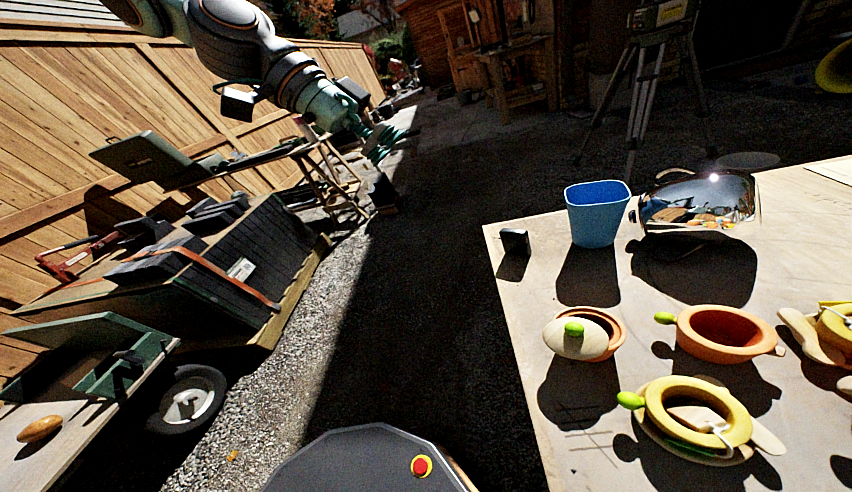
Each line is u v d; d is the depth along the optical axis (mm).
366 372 1148
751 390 219
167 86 2514
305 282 1770
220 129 2902
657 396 204
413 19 7590
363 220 2368
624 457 209
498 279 393
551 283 361
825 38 2672
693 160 1704
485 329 1154
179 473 1031
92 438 802
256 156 1956
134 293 1137
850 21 2571
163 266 1086
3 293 1374
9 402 1035
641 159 1889
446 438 872
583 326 235
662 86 2947
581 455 217
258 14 267
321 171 2021
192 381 1155
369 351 1230
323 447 728
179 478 1016
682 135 1986
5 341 1351
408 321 1307
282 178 3629
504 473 766
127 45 2291
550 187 1930
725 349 214
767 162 1302
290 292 1626
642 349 266
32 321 1443
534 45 2842
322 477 672
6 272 1401
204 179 2034
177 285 1098
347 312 1481
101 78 2048
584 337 235
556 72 3037
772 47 2795
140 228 1535
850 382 174
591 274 354
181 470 1038
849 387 172
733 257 317
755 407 210
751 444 188
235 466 990
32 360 1408
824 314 218
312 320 1514
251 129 3331
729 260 315
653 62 2453
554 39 2824
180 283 1108
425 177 2760
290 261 1723
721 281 298
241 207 1570
